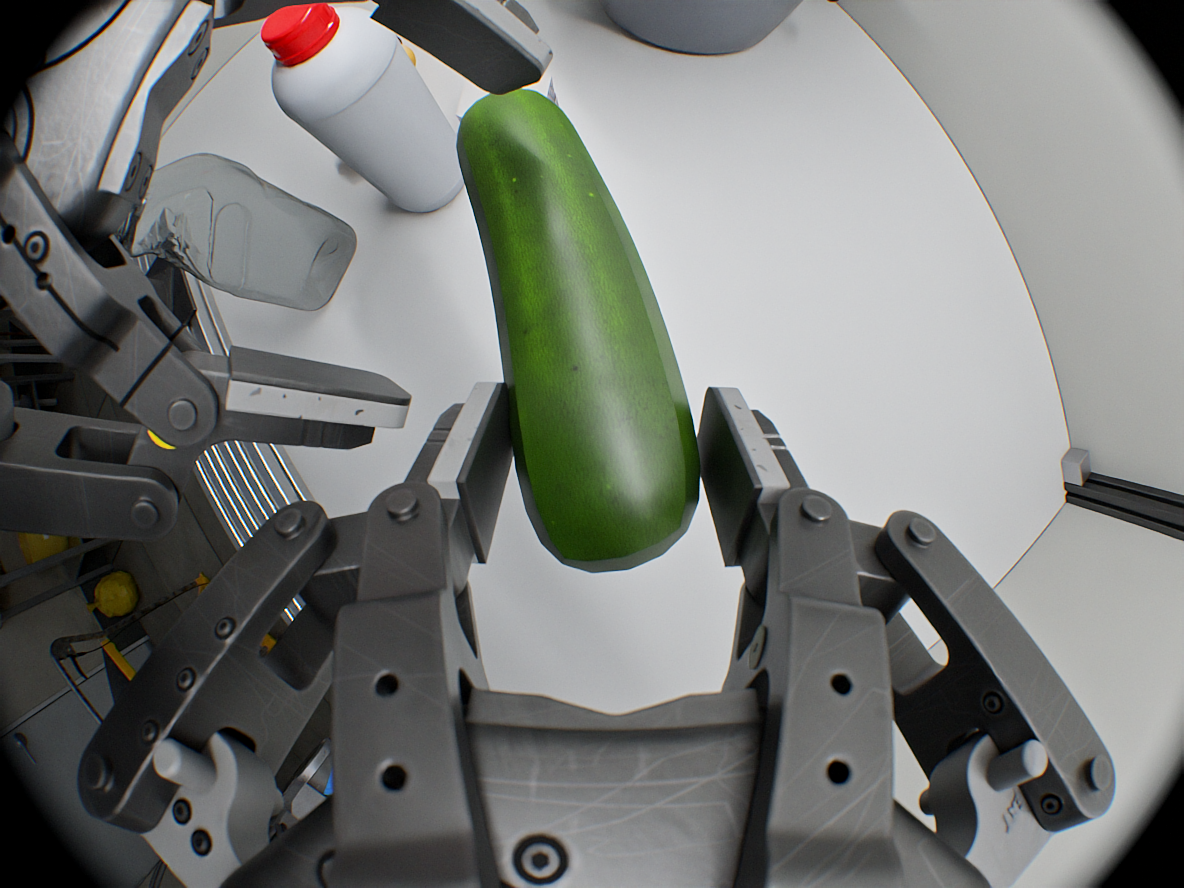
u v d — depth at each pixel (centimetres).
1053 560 33.3
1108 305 22.3
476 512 7.1
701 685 40.3
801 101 31.8
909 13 22.5
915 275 34.1
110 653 61.5
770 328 35.3
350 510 38.1
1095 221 19.2
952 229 33.1
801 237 34.1
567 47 31.5
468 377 36.2
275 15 10.4
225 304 35.3
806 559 5.1
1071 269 25.5
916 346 35.1
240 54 30.0
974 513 37.5
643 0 23.8
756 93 31.9
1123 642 17.5
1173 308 13.5
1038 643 27.5
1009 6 12.1
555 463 8.2
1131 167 11.6
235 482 34.5
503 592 38.9
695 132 32.8
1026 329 34.3
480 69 6.8
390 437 37.1
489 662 40.1
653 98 32.3
